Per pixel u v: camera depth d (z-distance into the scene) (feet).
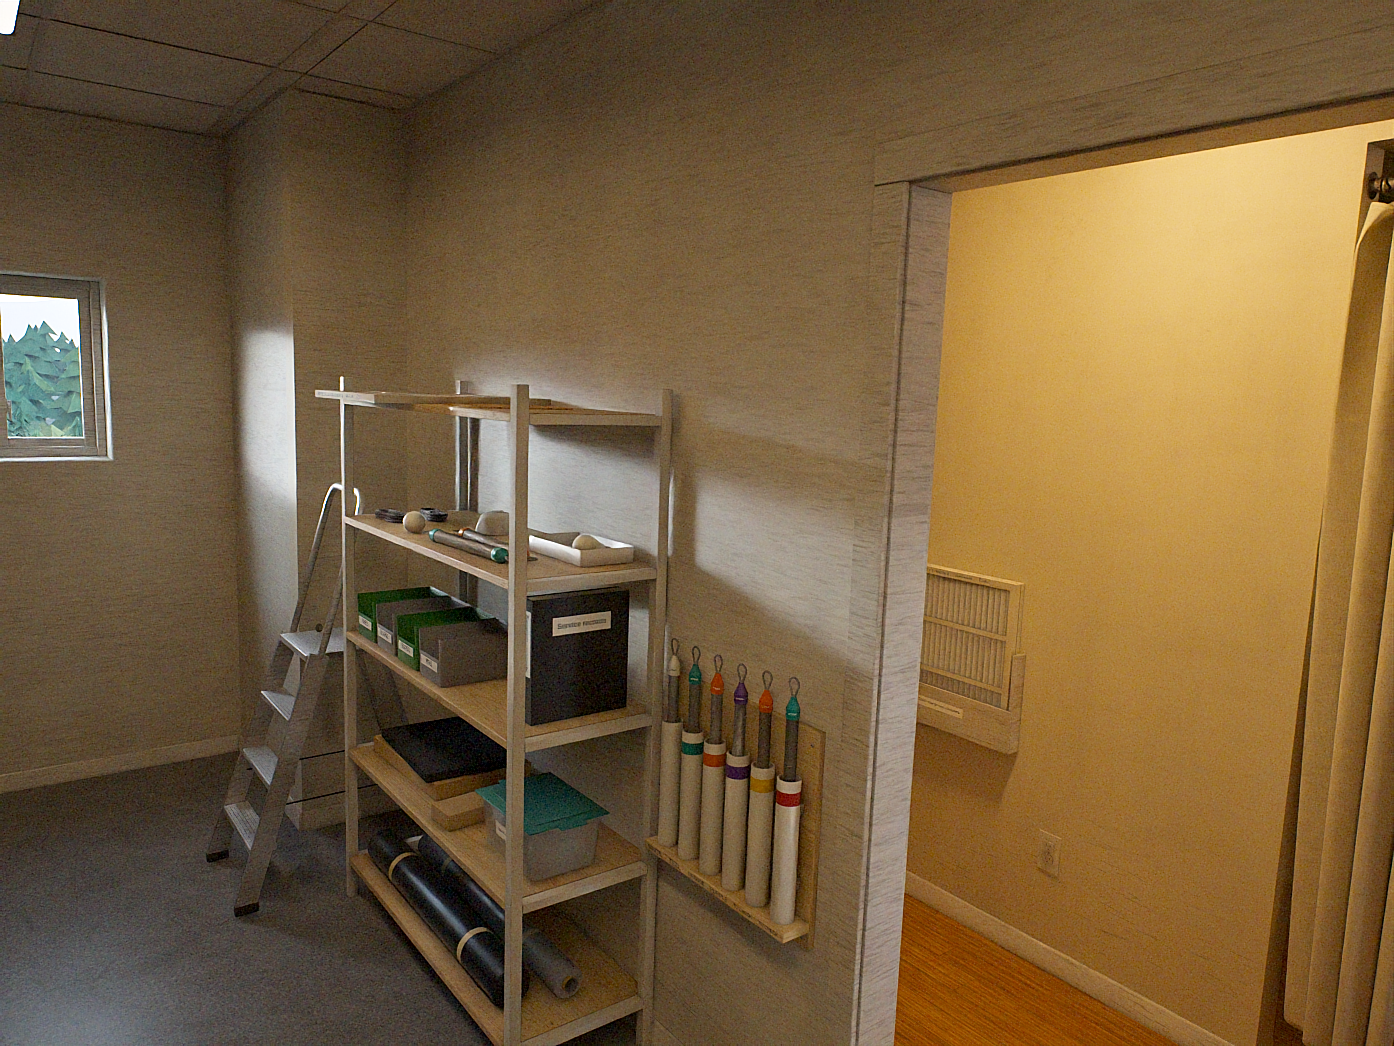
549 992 8.078
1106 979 8.948
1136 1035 8.517
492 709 7.710
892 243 5.614
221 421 13.505
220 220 13.176
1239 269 7.726
